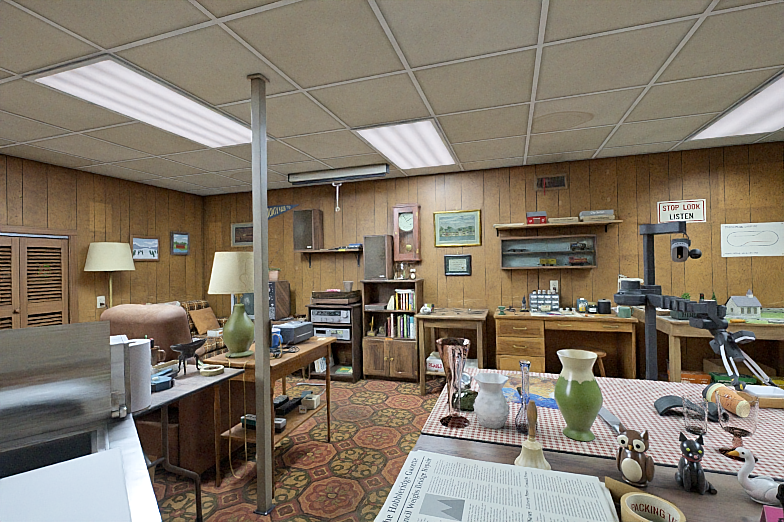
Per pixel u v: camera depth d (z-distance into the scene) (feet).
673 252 5.570
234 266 6.544
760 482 2.416
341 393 11.418
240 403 7.767
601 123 8.473
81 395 2.678
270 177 13.078
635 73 6.210
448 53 5.513
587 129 8.848
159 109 7.195
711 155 10.457
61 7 4.388
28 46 5.141
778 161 9.991
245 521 5.784
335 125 8.292
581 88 6.718
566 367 3.362
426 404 10.405
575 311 11.012
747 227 10.194
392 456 7.643
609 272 11.247
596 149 10.454
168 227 14.532
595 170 11.374
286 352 7.005
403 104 7.256
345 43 5.213
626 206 11.111
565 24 4.884
